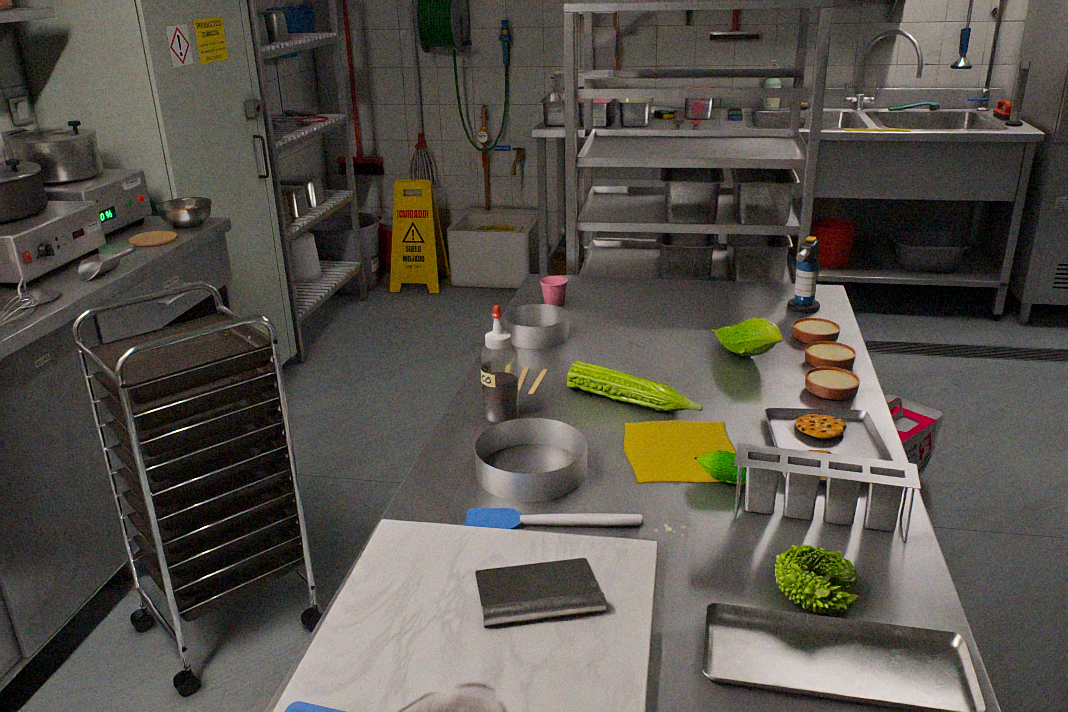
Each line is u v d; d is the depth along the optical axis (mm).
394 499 1391
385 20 4982
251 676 2297
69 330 2284
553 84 4950
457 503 1376
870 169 4178
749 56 4705
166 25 2962
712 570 1211
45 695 2255
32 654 2216
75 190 2644
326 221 5067
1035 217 4098
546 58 4902
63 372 2271
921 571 1198
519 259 4864
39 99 3021
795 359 1830
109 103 2979
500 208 5281
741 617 1120
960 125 4527
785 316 2046
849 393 1651
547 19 4820
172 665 2340
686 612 1135
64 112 3023
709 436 1545
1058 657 2287
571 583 1152
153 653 2383
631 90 2215
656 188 2705
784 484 1402
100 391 2416
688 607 1144
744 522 1311
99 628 2479
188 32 3088
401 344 4264
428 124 5172
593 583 1150
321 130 4180
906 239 4598
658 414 1626
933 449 3249
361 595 1151
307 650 1062
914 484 1224
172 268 2711
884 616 1119
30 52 2959
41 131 2715
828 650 1066
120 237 2789
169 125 3008
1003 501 2934
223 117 3338
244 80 3474
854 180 4211
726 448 1505
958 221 4839
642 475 1434
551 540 1249
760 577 1195
